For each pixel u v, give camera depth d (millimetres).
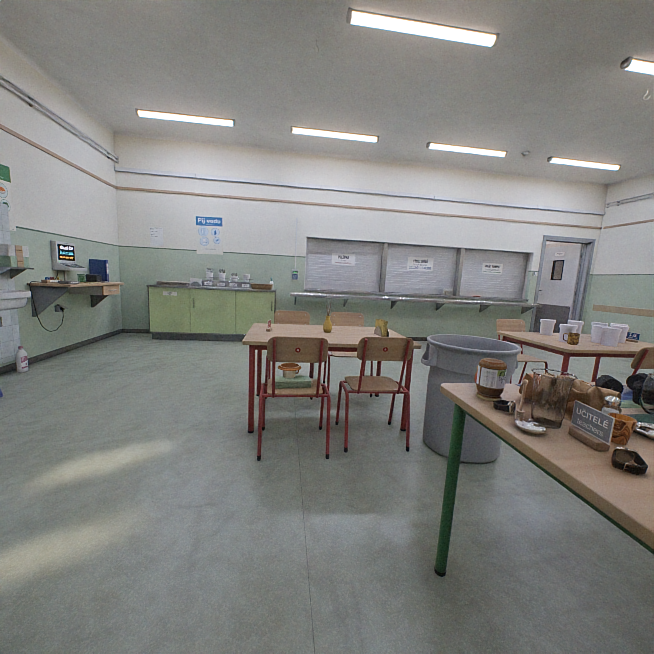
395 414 2584
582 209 5963
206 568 1146
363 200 5472
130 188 4979
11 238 3096
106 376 3127
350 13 2428
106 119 4457
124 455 1817
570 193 5925
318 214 5414
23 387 2734
